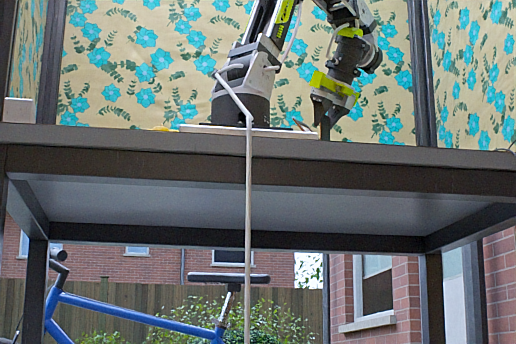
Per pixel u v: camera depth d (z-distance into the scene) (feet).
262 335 30.951
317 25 5.800
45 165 3.211
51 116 5.122
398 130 5.669
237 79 3.721
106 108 5.338
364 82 5.732
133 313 7.426
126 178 3.262
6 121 3.208
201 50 5.581
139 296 34.676
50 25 5.302
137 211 4.558
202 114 5.445
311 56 5.718
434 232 5.122
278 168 3.382
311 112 5.590
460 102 5.174
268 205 4.357
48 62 5.237
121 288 34.632
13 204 3.807
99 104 5.337
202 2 5.692
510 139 4.423
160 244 4.976
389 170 3.468
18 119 3.219
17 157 3.200
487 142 4.729
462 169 3.532
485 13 4.830
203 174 3.317
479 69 4.891
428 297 5.178
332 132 5.574
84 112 5.303
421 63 5.713
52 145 3.232
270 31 3.963
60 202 4.339
